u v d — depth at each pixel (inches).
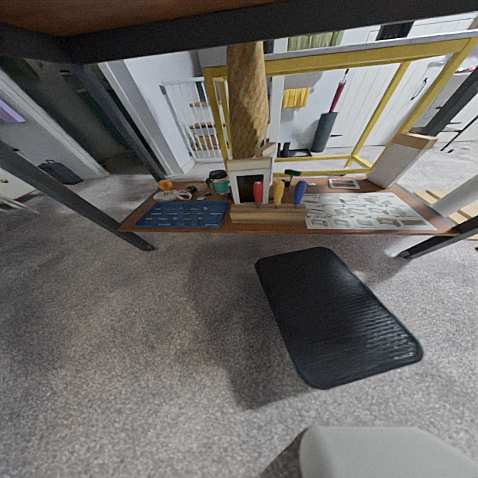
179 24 15.95
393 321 13.75
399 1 13.99
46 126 48.53
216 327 20.33
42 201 52.50
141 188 54.62
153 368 17.68
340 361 12.02
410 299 21.19
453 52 20.44
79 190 57.22
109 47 17.69
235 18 15.39
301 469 11.51
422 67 48.82
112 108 22.89
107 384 16.95
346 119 62.52
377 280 23.52
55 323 22.18
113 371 17.73
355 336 13.11
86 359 18.76
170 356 18.39
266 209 20.90
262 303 22.20
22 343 20.56
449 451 10.56
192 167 67.08
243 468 12.58
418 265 24.89
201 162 70.97
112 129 88.78
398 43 19.83
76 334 20.91
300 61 21.56
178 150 57.11
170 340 19.61
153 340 19.74
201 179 56.74
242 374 16.77
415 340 12.58
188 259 29.19
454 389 14.90
